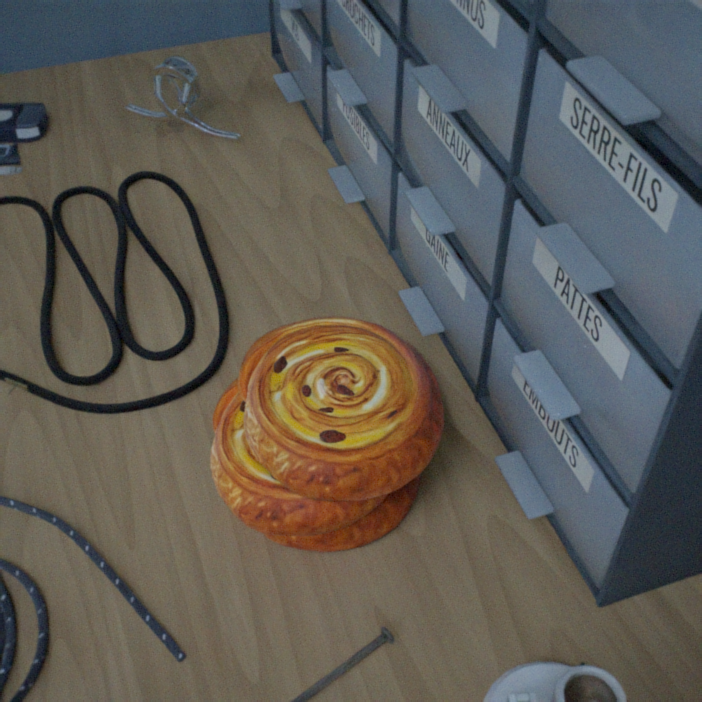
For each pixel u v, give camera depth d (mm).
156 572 508
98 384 602
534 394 513
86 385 599
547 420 505
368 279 674
